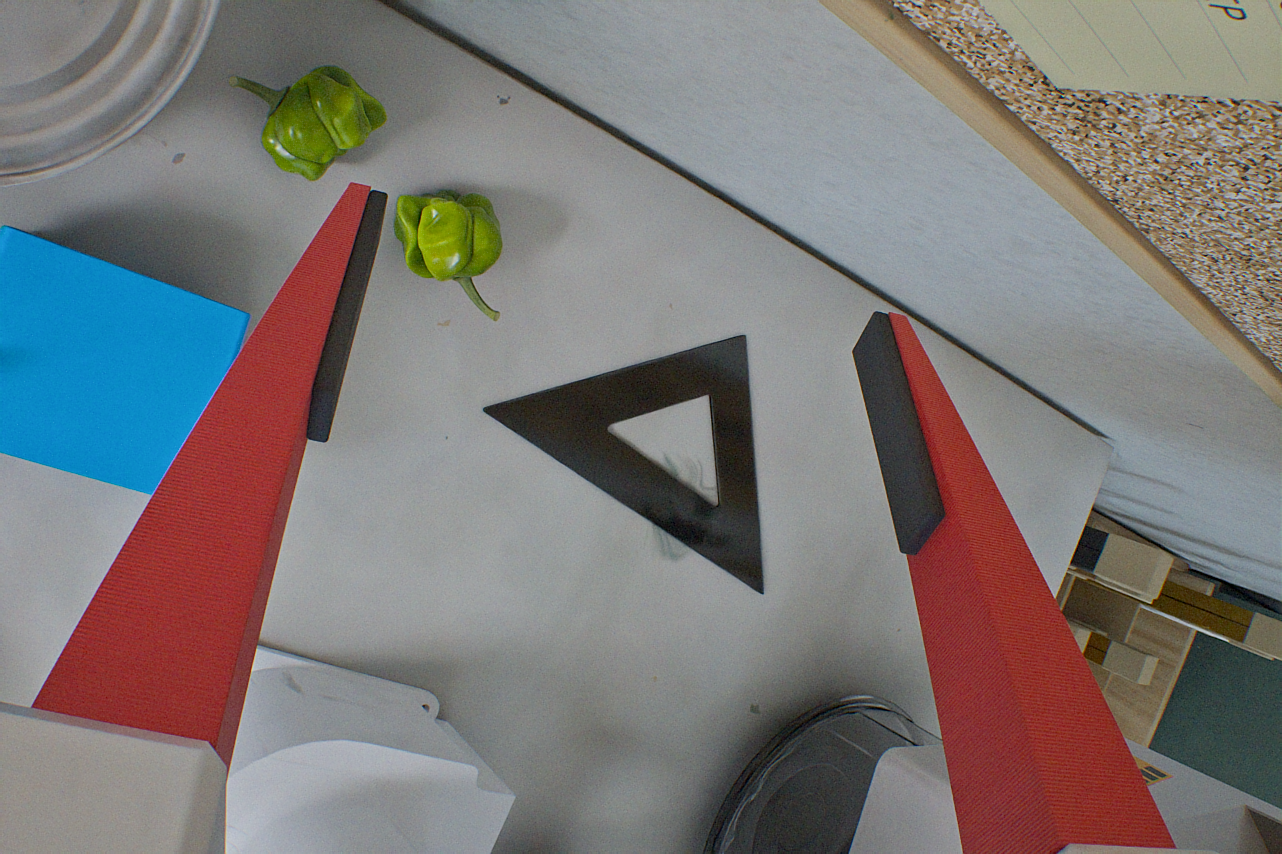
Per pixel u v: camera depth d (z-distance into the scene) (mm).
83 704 65
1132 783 87
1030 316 545
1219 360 467
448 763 450
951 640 103
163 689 67
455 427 502
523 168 492
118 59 218
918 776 497
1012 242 436
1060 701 92
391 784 437
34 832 56
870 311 630
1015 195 380
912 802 495
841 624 677
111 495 423
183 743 64
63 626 422
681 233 547
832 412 631
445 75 461
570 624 563
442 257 443
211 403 87
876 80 331
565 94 496
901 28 254
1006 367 710
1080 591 1501
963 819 94
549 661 561
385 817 423
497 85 476
